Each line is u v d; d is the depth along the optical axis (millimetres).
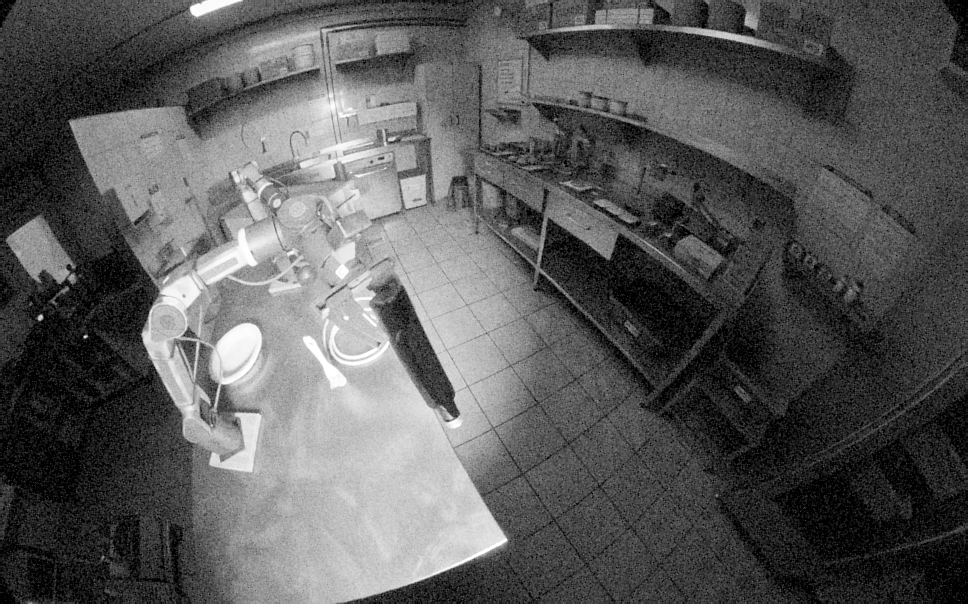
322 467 412
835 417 374
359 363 596
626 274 1962
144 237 851
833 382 493
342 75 2087
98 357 721
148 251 893
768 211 807
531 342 1766
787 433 644
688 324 1333
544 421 1368
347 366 593
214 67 1181
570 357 1674
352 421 494
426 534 343
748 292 697
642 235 1075
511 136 2578
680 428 1239
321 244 304
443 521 363
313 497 363
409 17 1897
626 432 1277
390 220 3018
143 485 612
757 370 957
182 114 1146
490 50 2155
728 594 441
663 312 1534
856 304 423
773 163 685
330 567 270
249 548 248
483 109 2789
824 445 355
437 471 433
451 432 1327
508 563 828
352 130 2609
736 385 866
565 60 1524
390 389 556
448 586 742
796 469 429
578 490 1073
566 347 1732
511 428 1345
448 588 734
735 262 749
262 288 801
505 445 1276
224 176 2003
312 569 259
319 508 350
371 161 2460
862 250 366
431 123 2670
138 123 619
